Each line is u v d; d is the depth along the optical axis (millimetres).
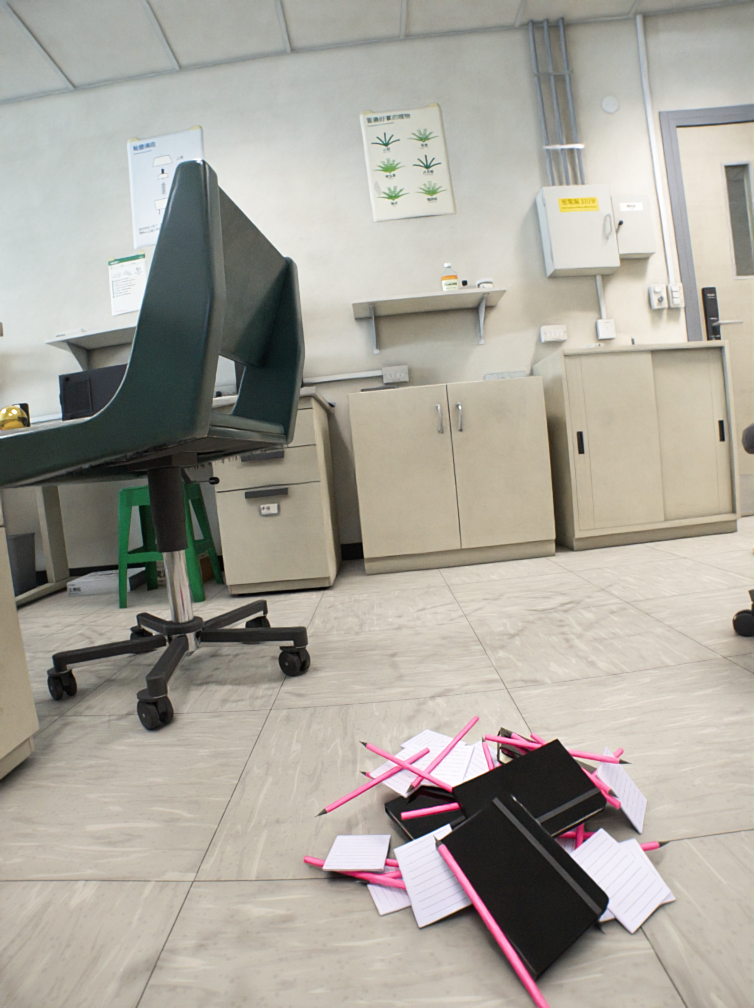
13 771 784
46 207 2544
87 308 2577
